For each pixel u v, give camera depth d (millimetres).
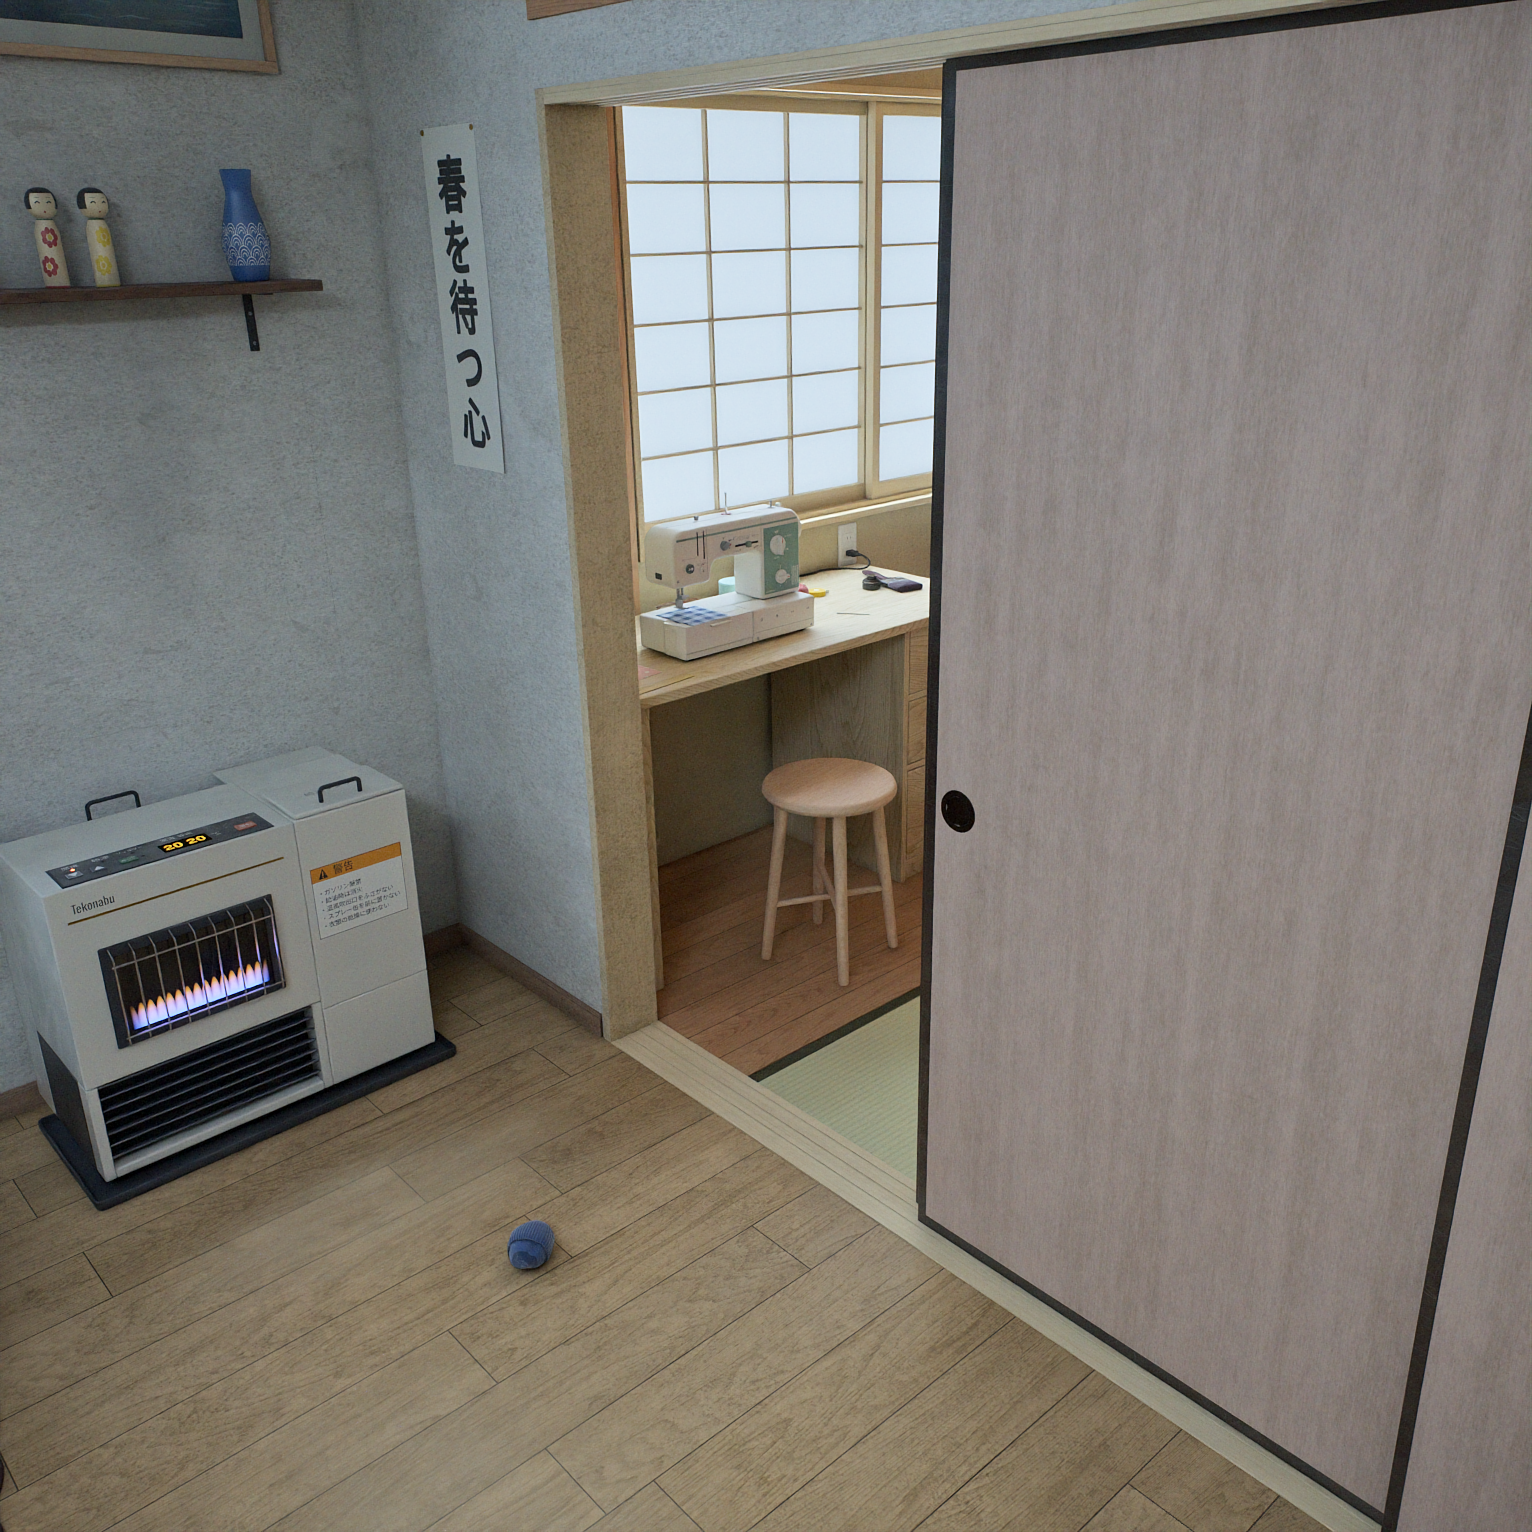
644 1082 2867
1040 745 1968
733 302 3593
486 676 3006
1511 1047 1540
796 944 3398
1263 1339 1947
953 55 1769
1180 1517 1898
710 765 3855
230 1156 2672
